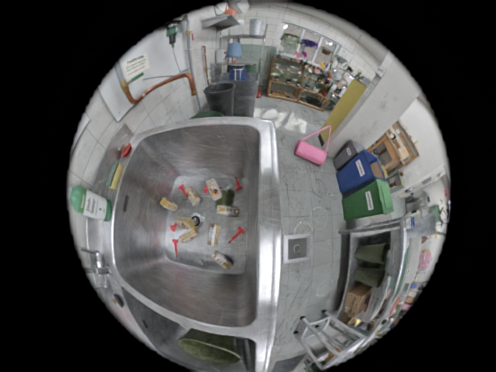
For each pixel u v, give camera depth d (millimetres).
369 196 785
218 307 169
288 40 573
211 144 346
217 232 438
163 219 418
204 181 549
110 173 133
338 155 1343
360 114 676
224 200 528
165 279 211
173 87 359
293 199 1187
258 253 175
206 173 535
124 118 141
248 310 163
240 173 542
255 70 1015
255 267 185
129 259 148
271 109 1774
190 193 468
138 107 192
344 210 1188
